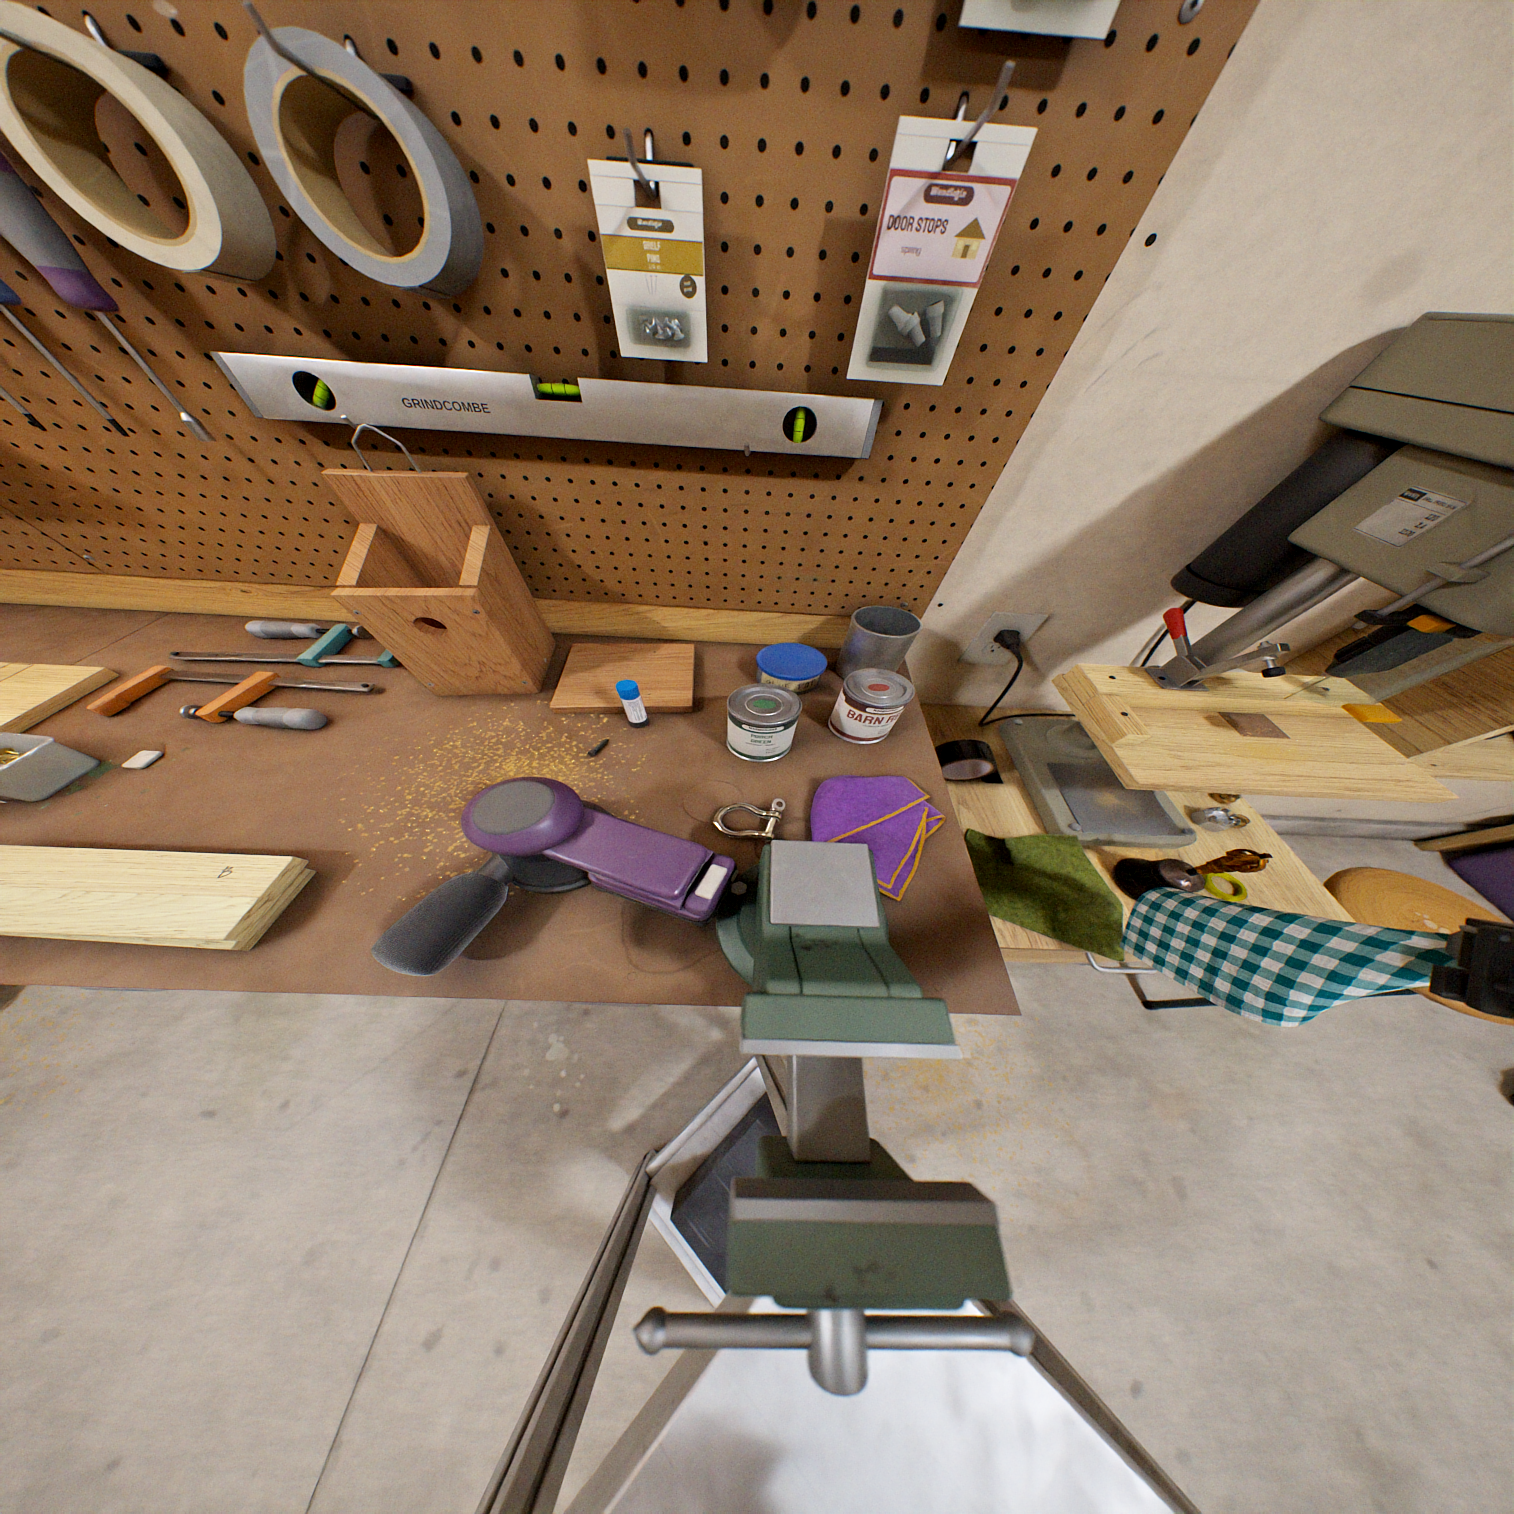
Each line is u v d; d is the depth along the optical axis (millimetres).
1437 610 352
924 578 597
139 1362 685
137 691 563
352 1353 701
